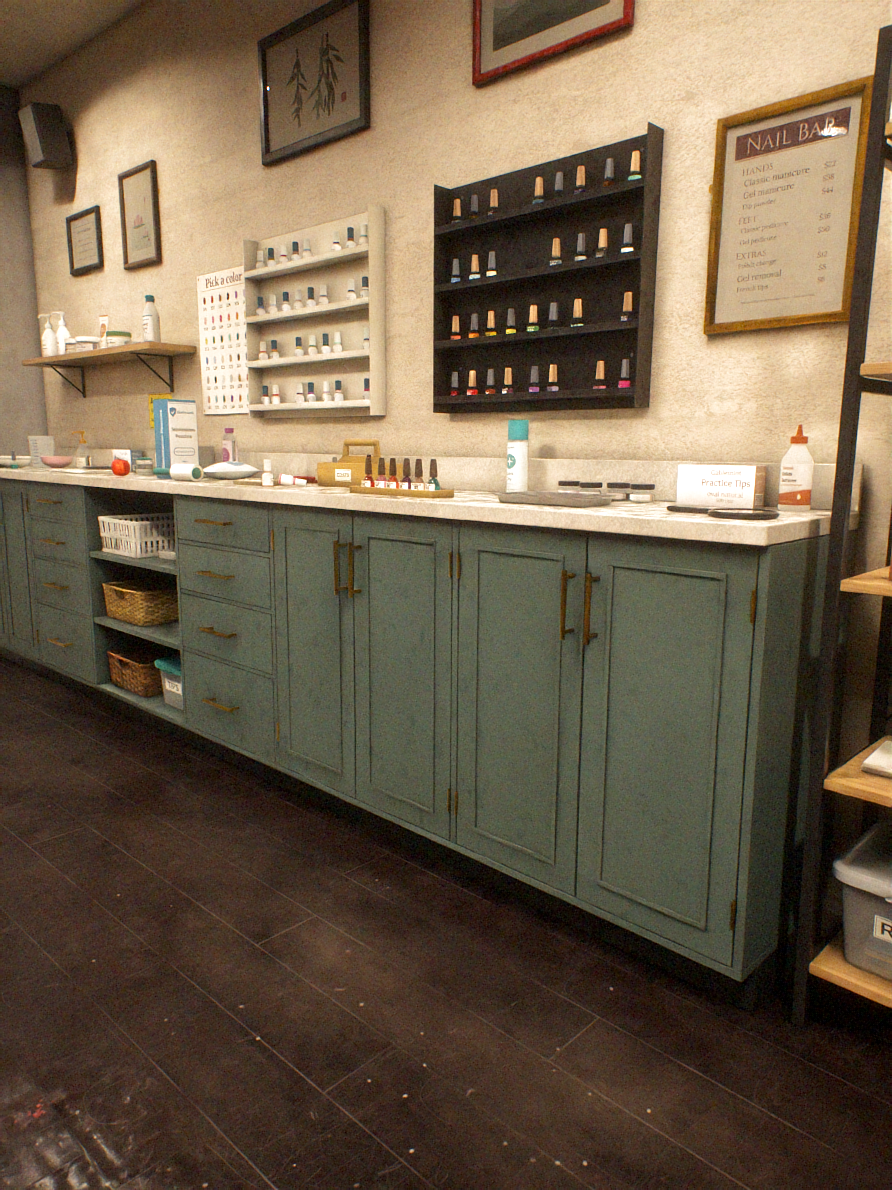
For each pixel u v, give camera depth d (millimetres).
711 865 1522
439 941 1779
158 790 2540
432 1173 1224
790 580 1451
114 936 1796
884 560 1651
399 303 2474
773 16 1679
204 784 2585
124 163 3449
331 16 2516
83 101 3614
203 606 2640
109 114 3481
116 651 3273
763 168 1715
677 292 1878
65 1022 1535
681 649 1510
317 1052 1458
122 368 3676
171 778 2631
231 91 2904
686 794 1539
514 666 1786
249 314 2906
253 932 1809
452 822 1975
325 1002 1586
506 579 1773
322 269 2683
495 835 1884
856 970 1486
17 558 3658
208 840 2223
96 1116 1325
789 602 1460
